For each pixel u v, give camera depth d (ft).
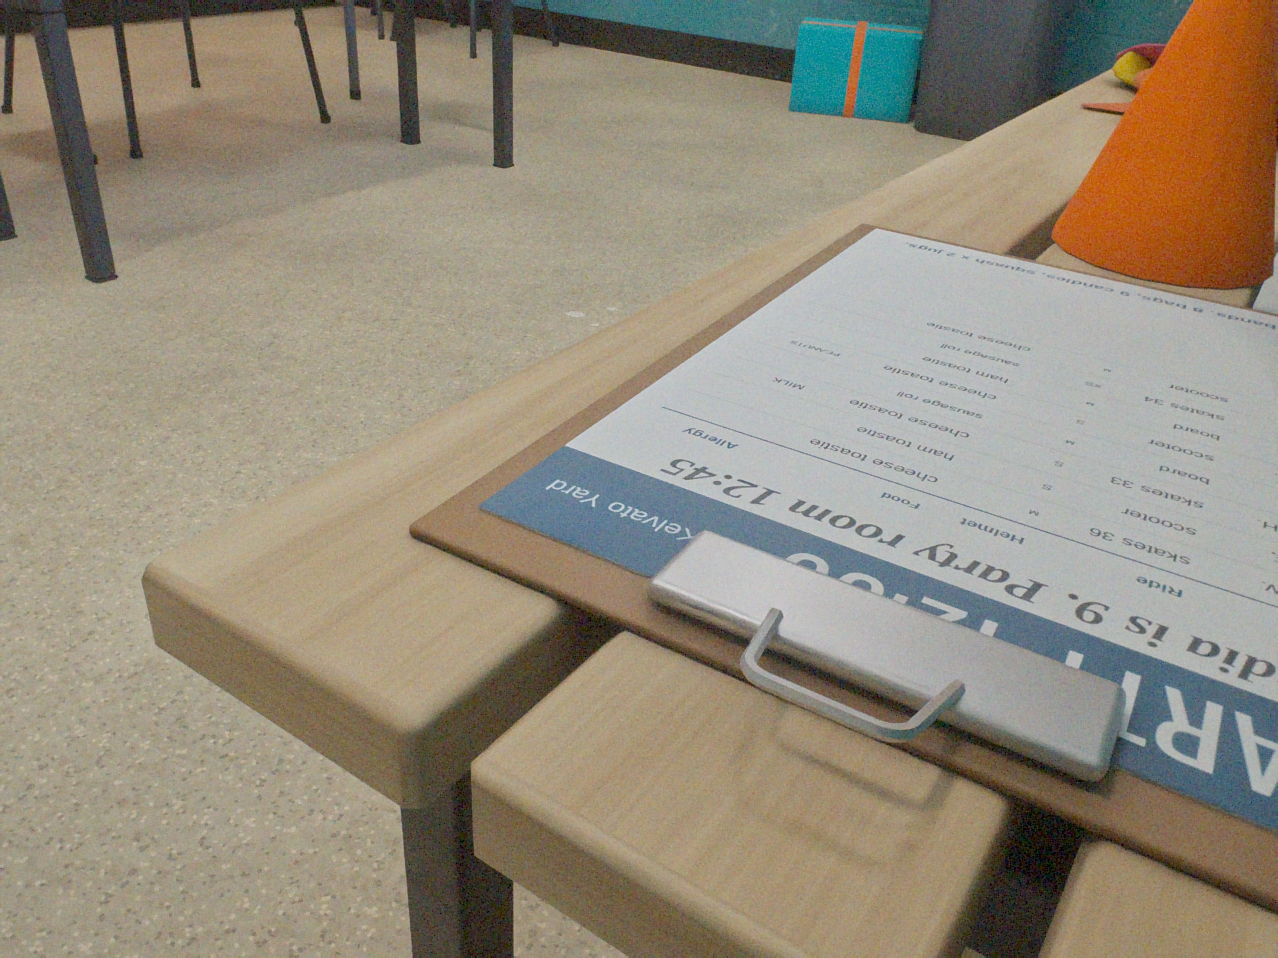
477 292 4.836
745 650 0.687
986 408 1.098
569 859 0.626
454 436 1.009
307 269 4.962
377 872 2.105
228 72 8.778
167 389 3.836
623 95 8.912
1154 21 8.039
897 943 0.561
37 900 2.007
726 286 1.405
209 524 3.114
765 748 0.679
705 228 5.866
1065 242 1.623
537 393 1.099
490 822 0.660
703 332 1.236
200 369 3.991
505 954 1.314
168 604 0.801
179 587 0.796
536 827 0.633
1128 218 1.531
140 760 2.320
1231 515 0.939
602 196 6.288
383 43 10.431
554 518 0.871
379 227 5.553
